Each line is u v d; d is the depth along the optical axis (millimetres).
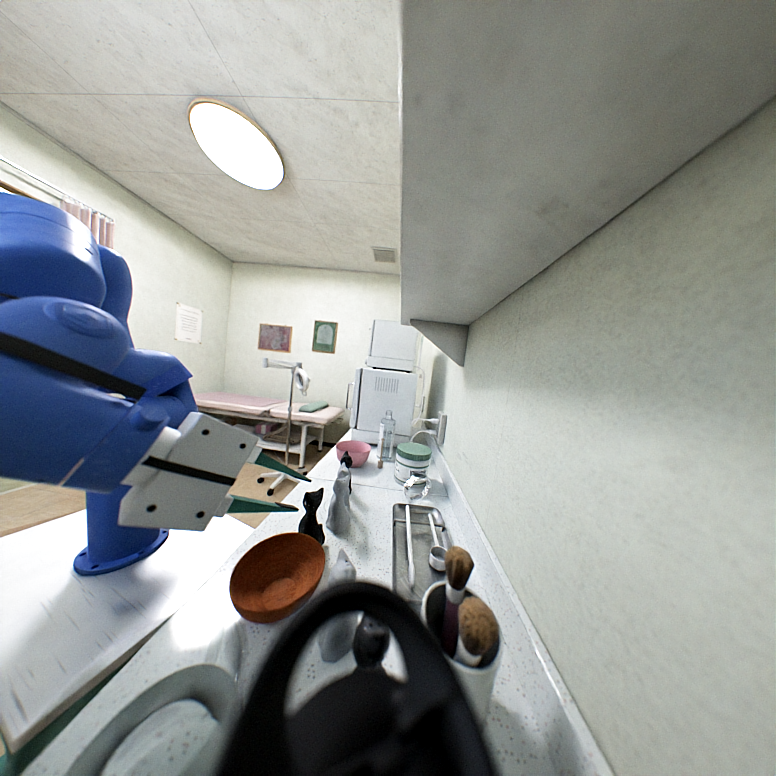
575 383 225
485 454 427
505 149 151
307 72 900
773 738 86
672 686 119
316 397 2922
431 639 68
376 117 1045
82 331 171
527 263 289
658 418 147
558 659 197
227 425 221
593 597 174
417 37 104
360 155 1250
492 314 477
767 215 107
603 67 105
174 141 1263
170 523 182
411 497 572
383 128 1092
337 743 58
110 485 158
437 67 114
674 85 108
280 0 714
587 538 188
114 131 1229
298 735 58
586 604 179
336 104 1007
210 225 2095
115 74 957
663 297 152
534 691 201
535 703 198
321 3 713
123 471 159
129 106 1089
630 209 183
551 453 247
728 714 98
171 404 430
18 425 125
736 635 100
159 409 179
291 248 2388
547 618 218
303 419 2124
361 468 714
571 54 103
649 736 125
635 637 141
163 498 179
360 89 941
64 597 303
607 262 201
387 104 987
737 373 112
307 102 1010
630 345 172
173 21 781
